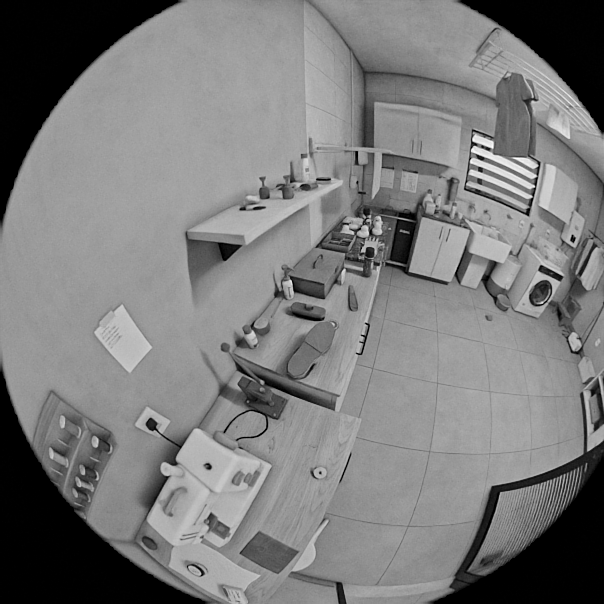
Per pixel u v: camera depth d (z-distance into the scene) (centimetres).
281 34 29.9
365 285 106.4
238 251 67.0
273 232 85.1
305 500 41.0
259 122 52.5
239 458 33.0
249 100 43.0
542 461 47.9
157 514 13.7
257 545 24.8
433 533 46.7
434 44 42.2
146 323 37.5
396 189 233.3
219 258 59.0
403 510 68.9
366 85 149.6
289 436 59.1
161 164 29.7
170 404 45.8
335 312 91.7
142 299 35.6
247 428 60.4
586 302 110.5
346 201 188.2
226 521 27.3
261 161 62.5
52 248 10.7
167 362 45.0
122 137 16.8
